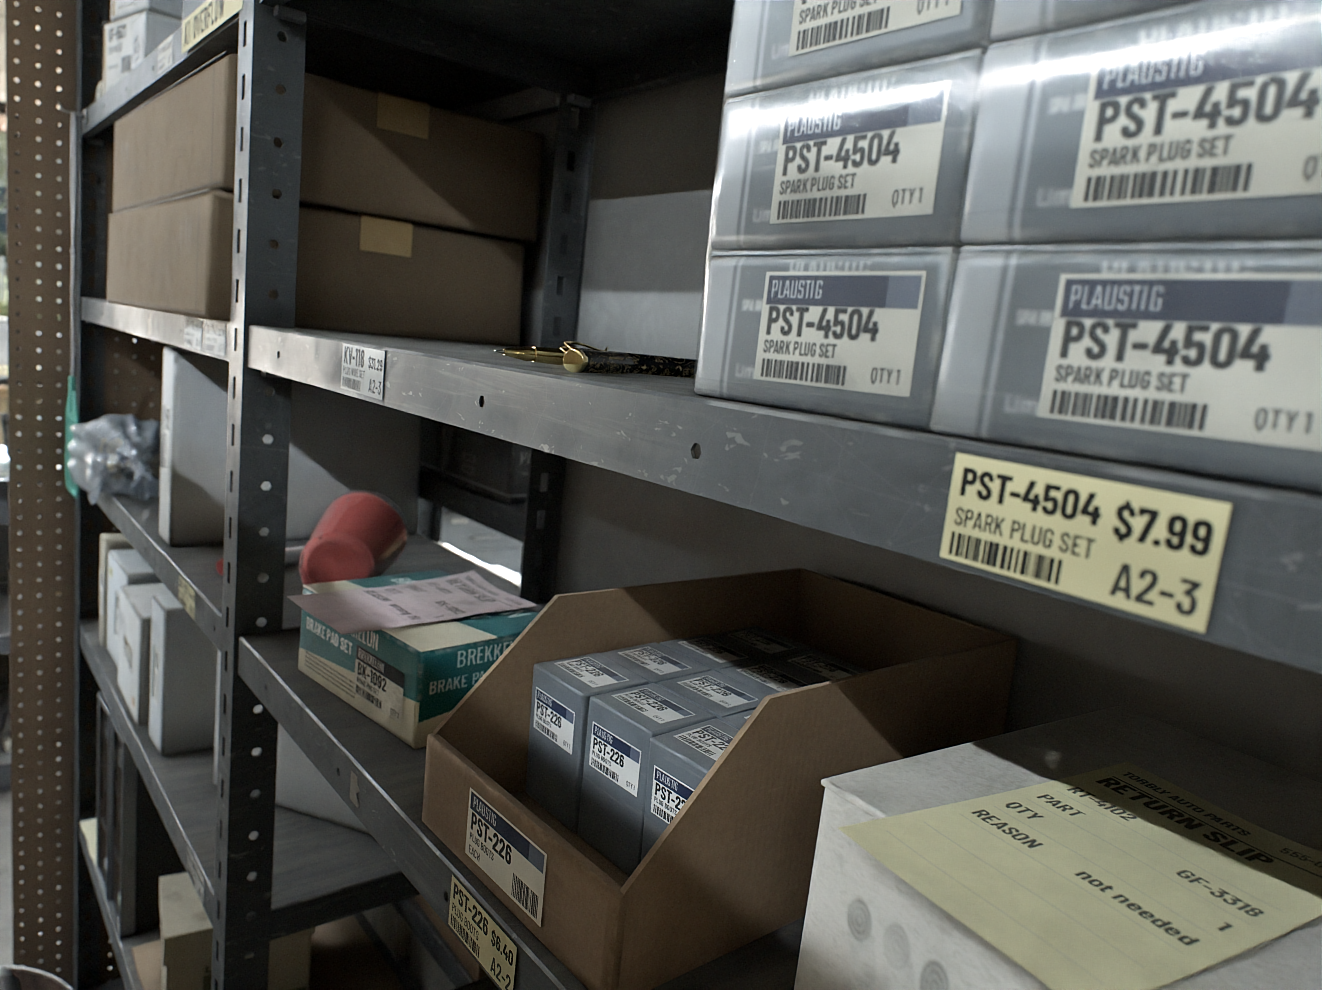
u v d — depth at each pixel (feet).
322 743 1.986
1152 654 1.607
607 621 1.827
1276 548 0.593
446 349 1.962
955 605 1.908
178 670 3.507
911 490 0.808
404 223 2.758
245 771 2.566
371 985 3.950
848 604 2.072
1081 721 1.370
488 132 2.862
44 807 4.969
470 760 1.681
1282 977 0.799
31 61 4.354
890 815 1.016
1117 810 1.072
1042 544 0.713
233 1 2.359
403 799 1.719
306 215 2.582
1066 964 0.776
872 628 2.023
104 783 4.349
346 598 2.163
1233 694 1.510
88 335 4.689
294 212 2.377
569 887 1.292
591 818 1.593
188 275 2.616
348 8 2.352
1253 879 0.950
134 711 3.794
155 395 4.936
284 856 2.969
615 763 1.534
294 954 3.735
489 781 1.476
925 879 0.887
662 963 1.286
